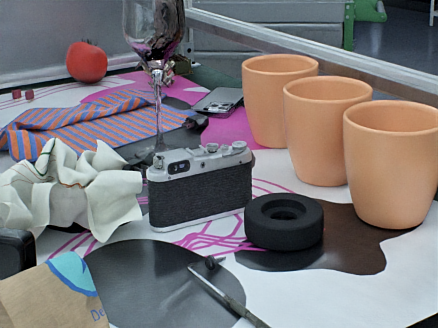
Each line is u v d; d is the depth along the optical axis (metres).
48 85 1.387
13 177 0.754
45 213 0.722
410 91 0.882
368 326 0.587
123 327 0.597
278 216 0.762
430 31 6.446
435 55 5.523
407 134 0.701
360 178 0.741
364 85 0.882
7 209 0.704
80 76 1.349
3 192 0.744
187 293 0.644
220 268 0.686
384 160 0.714
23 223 0.717
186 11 1.464
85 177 0.760
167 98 1.267
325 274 0.668
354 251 0.709
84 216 0.763
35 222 0.745
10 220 0.700
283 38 1.151
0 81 1.348
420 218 0.751
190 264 0.685
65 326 0.549
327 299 0.627
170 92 1.305
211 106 1.161
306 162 0.855
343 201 0.824
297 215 0.749
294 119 0.846
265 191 0.858
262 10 2.498
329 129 0.825
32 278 0.554
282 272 0.674
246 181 0.795
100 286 0.661
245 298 0.633
